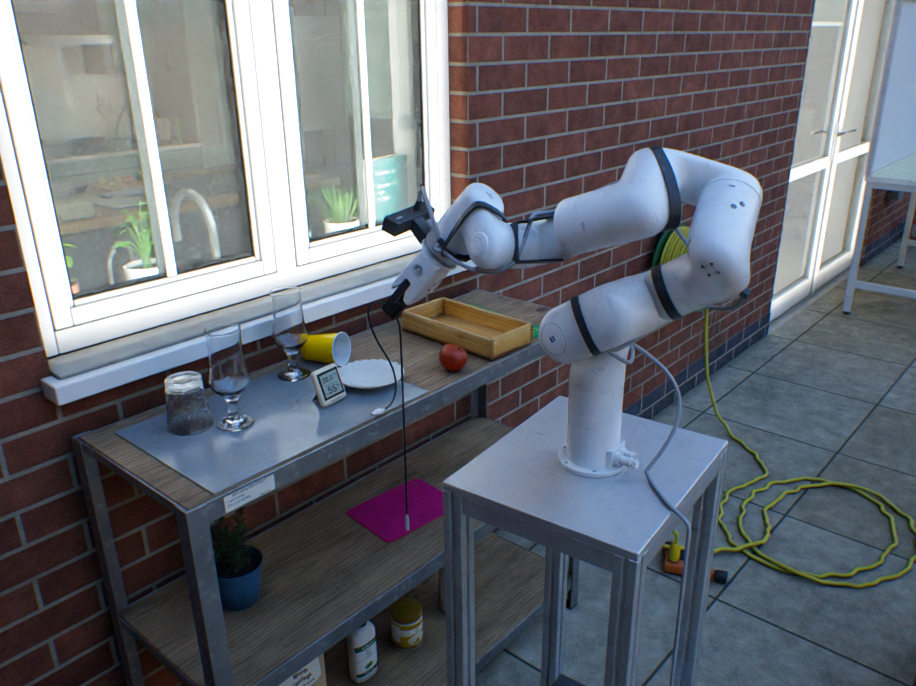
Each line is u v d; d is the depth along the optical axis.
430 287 1.384
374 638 1.982
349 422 1.523
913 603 2.435
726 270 1.032
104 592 1.649
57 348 1.523
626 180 1.082
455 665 1.512
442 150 2.214
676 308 1.165
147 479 1.337
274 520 1.968
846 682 2.142
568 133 2.546
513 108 2.300
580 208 1.114
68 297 1.520
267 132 1.765
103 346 1.569
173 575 1.773
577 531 1.224
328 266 1.995
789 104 3.978
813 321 4.805
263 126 1.754
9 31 1.330
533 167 2.445
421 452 2.255
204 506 1.264
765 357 4.280
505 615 2.223
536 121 2.400
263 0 1.679
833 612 2.400
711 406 3.725
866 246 5.870
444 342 1.896
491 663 2.215
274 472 1.365
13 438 1.430
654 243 3.200
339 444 1.472
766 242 4.203
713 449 1.459
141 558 1.698
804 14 3.843
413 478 2.123
